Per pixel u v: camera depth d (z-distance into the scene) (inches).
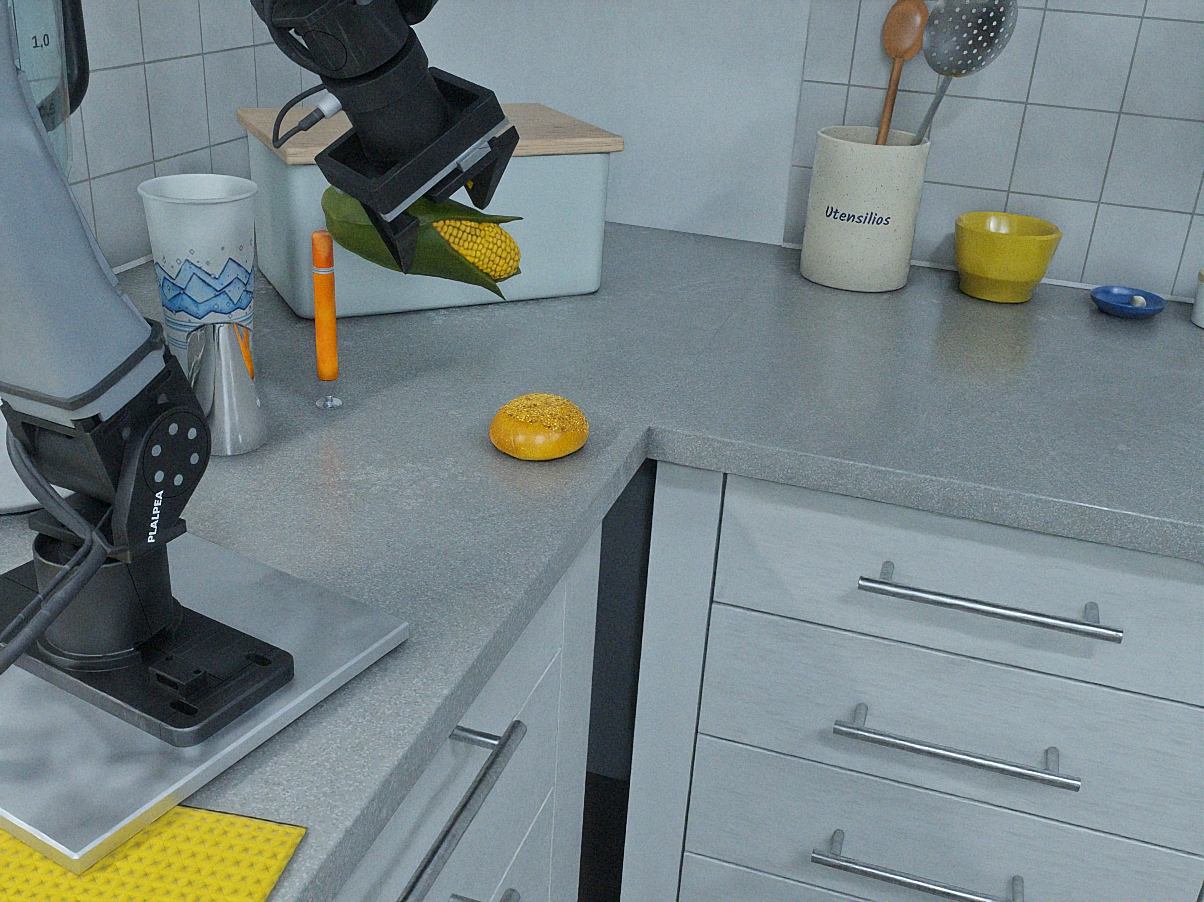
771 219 59.00
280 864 19.99
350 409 37.63
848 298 51.71
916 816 42.47
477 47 60.14
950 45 47.57
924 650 39.85
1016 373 44.37
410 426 36.73
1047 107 52.98
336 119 47.04
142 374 21.73
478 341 43.98
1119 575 36.80
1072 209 54.30
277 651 23.99
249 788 21.77
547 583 30.18
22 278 19.29
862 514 38.61
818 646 41.00
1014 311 51.45
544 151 46.00
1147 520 34.28
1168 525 34.15
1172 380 44.70
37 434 22.28
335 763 22.53
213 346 32.35
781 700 42.31
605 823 72.05
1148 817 39.70
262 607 26.11
